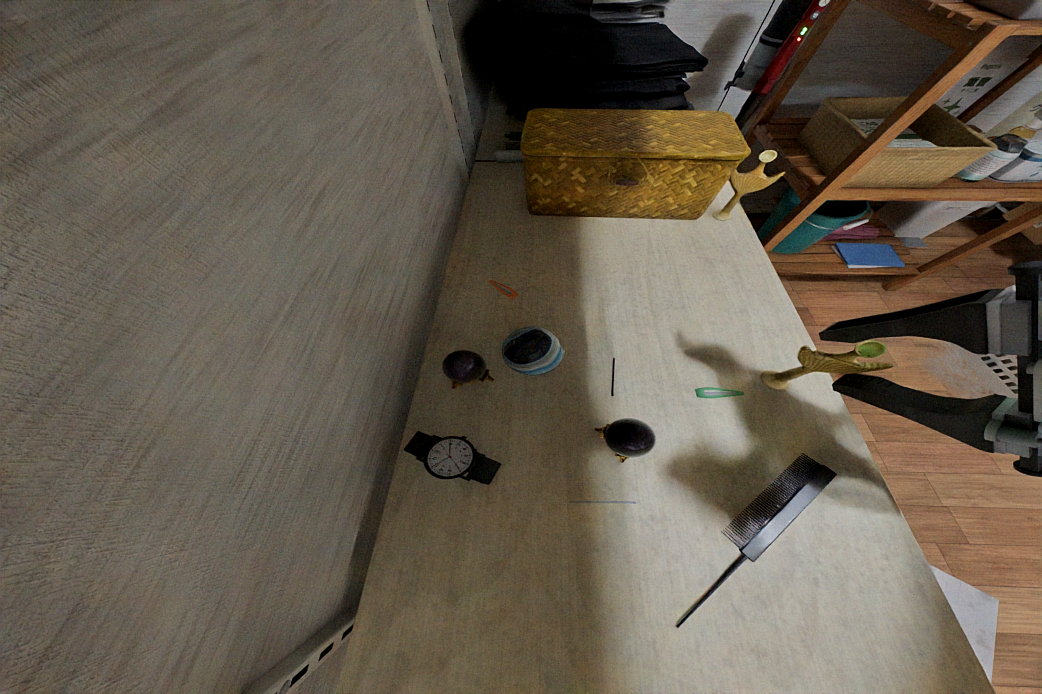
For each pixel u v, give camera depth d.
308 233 0.195
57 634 0.097
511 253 0.443
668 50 0.581
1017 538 0.859
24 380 0.089
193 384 0.133
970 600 0.455
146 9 0.114
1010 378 1.045
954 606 0.451
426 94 0.377
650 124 0.413
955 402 0.224
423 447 0.251
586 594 0.239
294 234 0.184
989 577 0.814
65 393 0.097
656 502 0.273
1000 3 0.571
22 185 0.088
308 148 0.193
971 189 0.893
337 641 0.216
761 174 0.407
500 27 0.473
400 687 0.214
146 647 0.119
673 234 0.461
